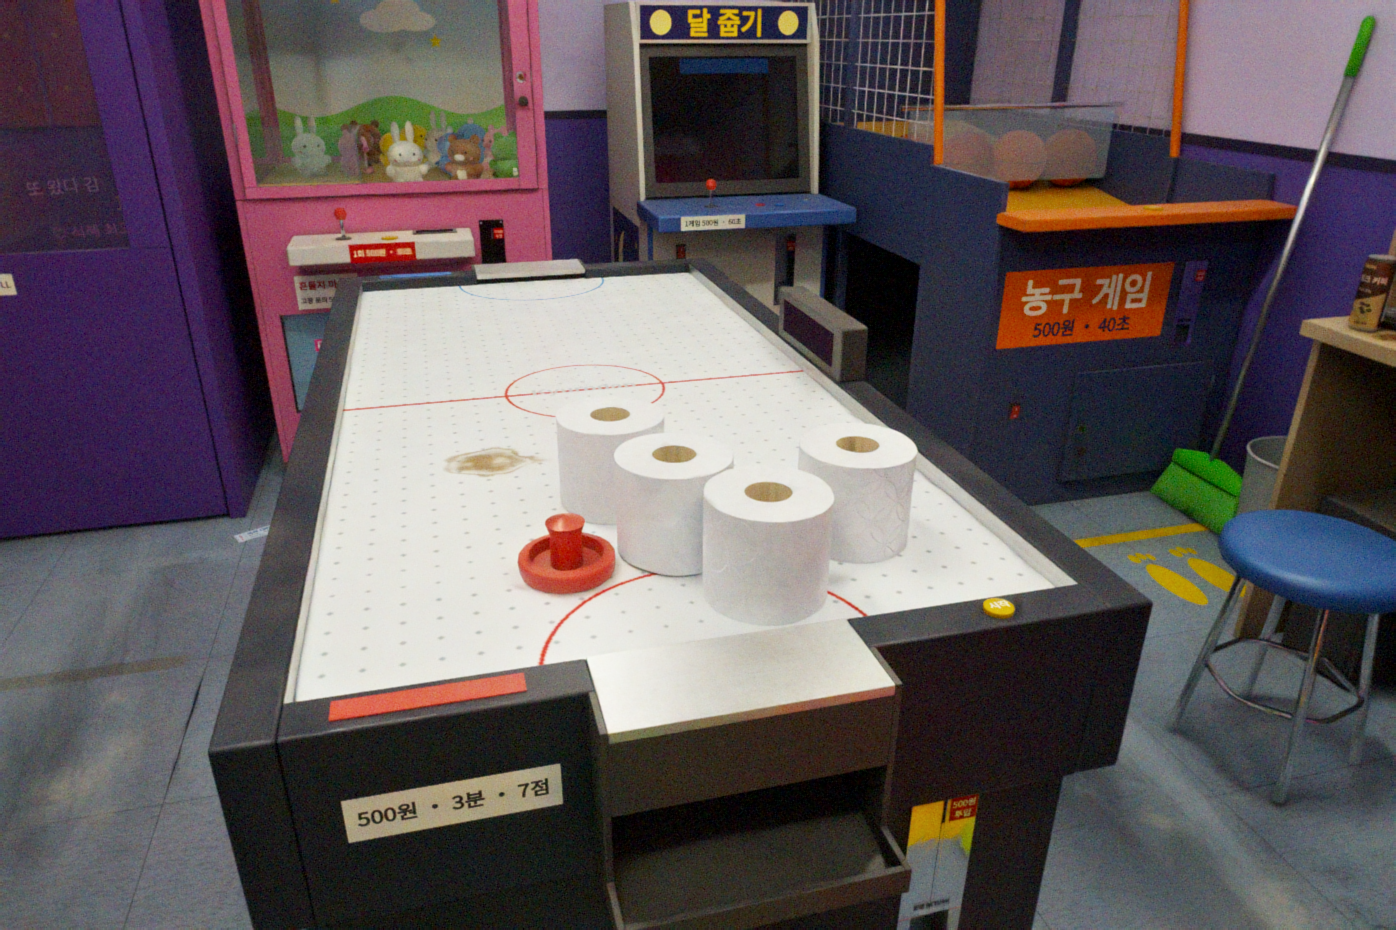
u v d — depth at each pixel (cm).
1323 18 235.4
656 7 302.1
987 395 256.9
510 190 276.3
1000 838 95.5
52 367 241.5
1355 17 227.4
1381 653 195.8
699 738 70.1
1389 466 205.0
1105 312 255.9
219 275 267.9
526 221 280.9
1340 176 235.3
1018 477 270.4
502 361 151.5
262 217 262.6
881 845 78.9
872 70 374.4
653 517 89.2
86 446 251.0
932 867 94.2
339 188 263.1
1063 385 261.9
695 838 79.7
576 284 197.7
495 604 87.2
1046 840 97.5
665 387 140.4
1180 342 265.8
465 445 120.7
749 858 77.7
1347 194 234.0
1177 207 243.9
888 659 78.4
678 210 298.0
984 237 244.3
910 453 93.2
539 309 179.9
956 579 91.2
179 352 247.7
